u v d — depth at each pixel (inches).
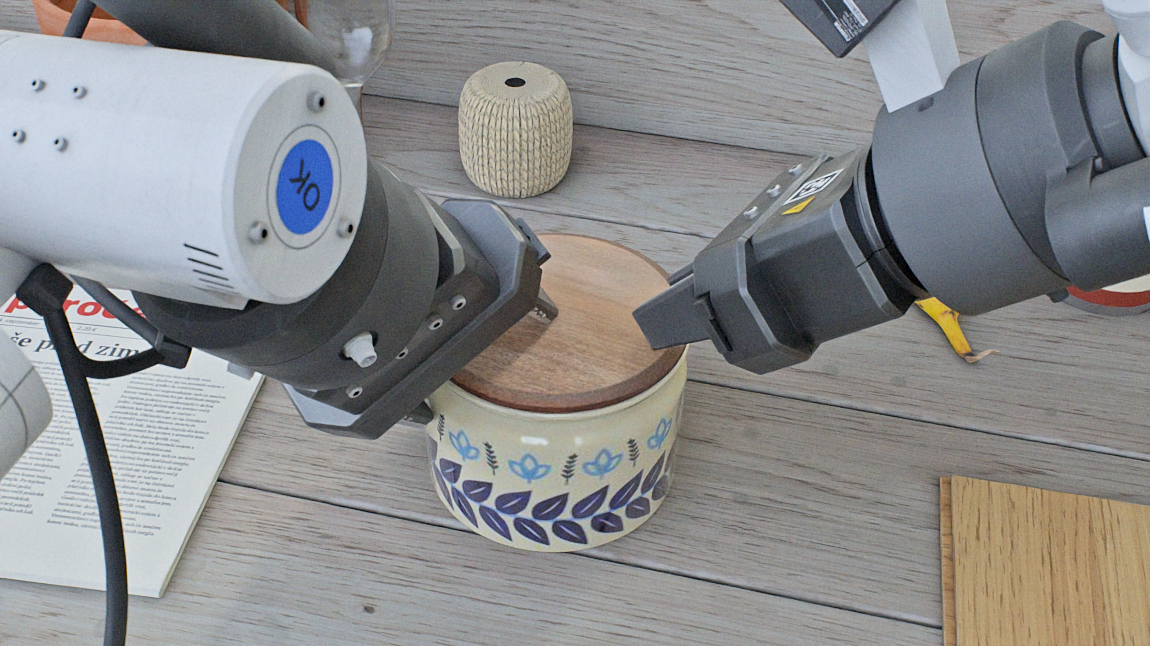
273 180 13.03
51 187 13.37
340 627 23.00
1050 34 16.64
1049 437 26.90
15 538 24.25
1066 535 24.41
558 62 35.28
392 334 17.58
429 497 25.43
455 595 23.58
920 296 18.83
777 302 19.05
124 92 13.14
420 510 25.17
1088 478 25.99
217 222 12.55
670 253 31.75
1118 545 24.23
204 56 13.56
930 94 17.61
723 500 25.44
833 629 23.06
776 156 35.24
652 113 35.55
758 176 34.46
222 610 23.27
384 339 17.51
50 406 12.49
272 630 22.94
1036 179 16.14
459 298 19.29
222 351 16.13
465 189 33.86
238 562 24.13
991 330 29.57
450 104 37.04
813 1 16.96
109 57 13.66
